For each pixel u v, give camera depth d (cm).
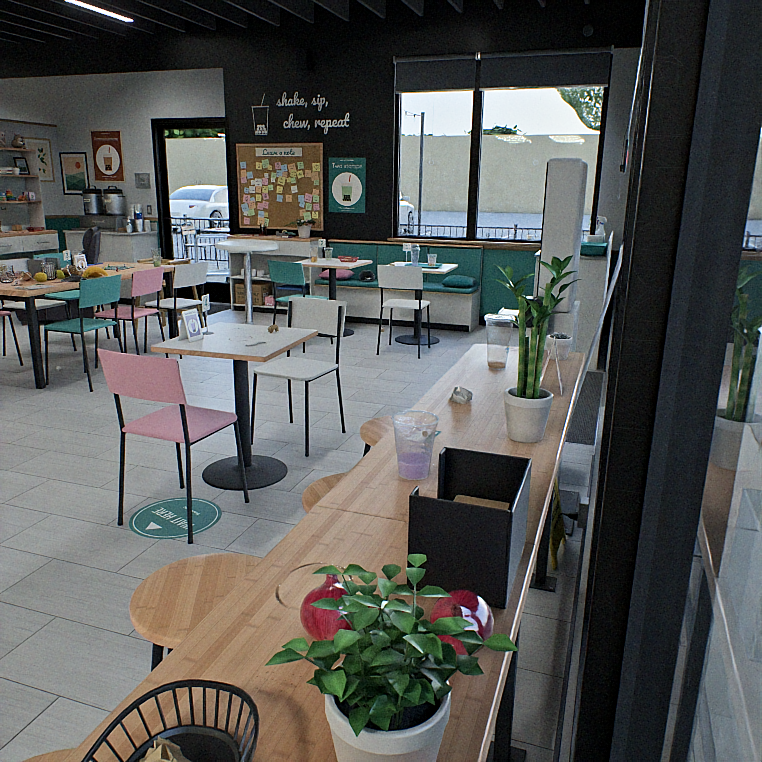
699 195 55.7
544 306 148.5
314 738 72.1
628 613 67.9
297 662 83.6
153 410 462.2
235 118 798.9
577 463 382.4
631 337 61.1
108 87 844.6
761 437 424.1
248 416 353.8
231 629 89.6
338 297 761.2
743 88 52.8
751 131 54.1
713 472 61.7
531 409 152.7
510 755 184.0
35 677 211.8
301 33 747.4
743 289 57.1
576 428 438.4
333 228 793.2
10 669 215.1
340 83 747.2
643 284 59.6
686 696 68.1
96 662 218.8
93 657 221.0
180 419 308.4
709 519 62.9
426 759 61.9
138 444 401.7
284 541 111.9
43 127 866.5
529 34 672.5
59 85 867.4
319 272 804.3
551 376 212.3
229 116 800.8
